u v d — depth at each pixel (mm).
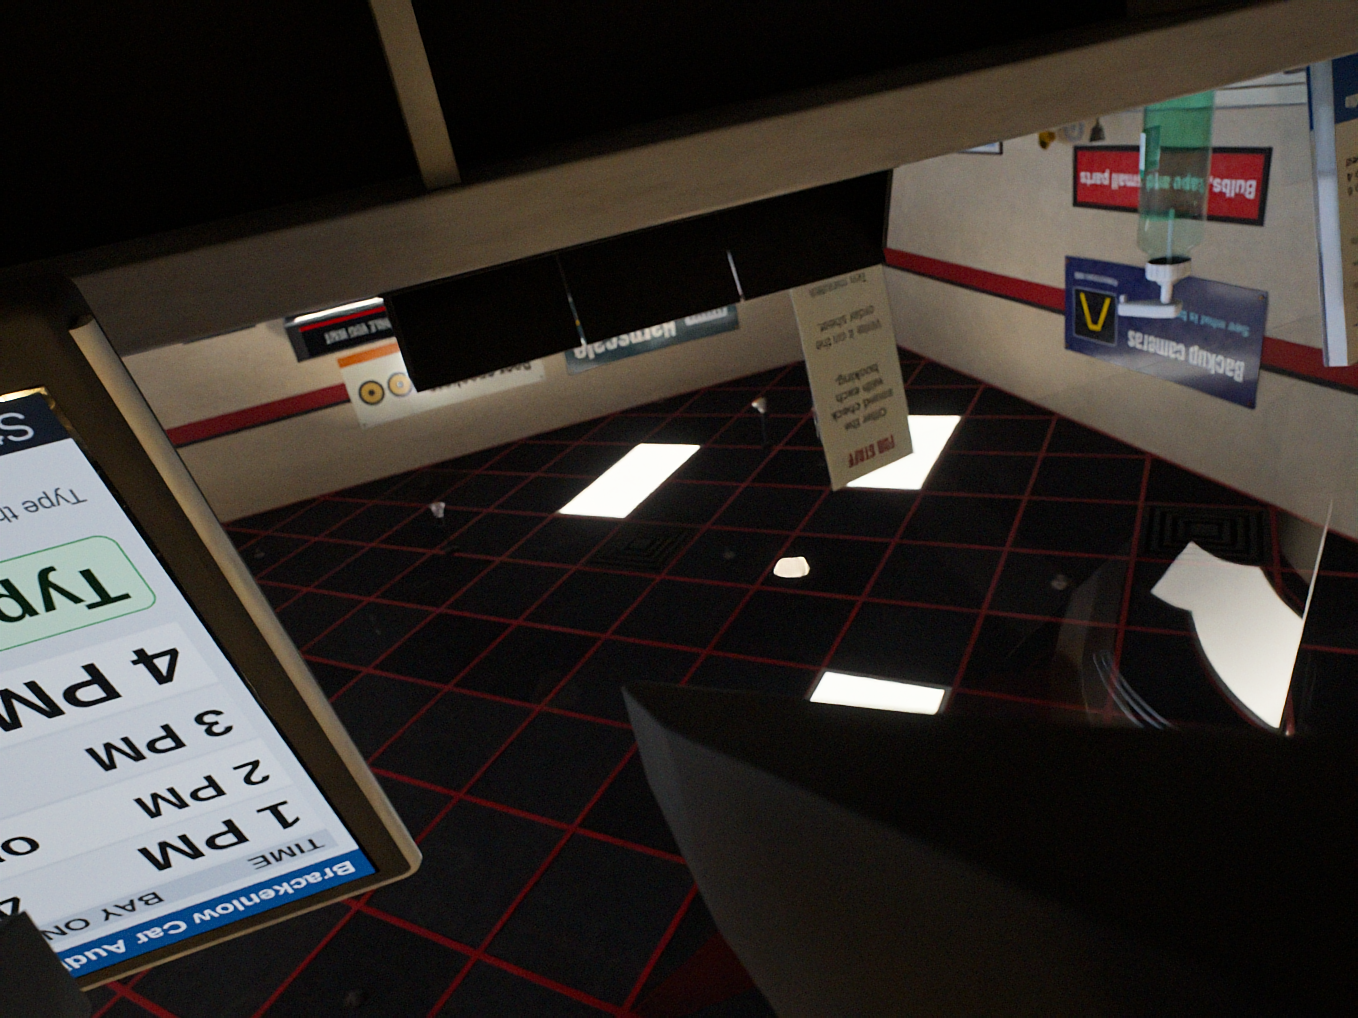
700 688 64
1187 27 498
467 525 6381
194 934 411
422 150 435
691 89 627
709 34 613
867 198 547
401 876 439
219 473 7247
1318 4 514
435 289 490
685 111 634
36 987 61
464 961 3070
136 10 517
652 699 65
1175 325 4886
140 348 418
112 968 409
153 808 353
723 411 7460
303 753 362
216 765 350
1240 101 4107
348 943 3236
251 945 3314
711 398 7810
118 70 528
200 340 6806
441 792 3880
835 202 542
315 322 6605
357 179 593
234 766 353
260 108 558
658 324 521
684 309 524
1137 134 4758
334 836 399
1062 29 685
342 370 7187
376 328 6741
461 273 456
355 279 432
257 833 382
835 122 465
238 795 364
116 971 411
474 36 573
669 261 520
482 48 577
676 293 522
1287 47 520
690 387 8080
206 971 3246
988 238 6322
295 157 577
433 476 7369
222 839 377
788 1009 55
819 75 649
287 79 555
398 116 582
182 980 3231
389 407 7404
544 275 503
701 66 622
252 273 418
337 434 7384
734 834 52
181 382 6898
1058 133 5329
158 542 283
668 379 7992
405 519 6712
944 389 6947
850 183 544
